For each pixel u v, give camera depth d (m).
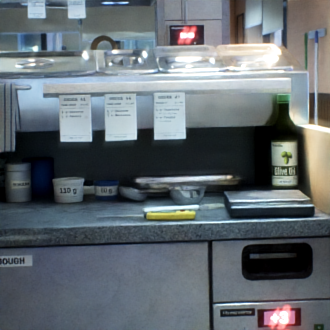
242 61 2.578
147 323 2.140
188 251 2.132
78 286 2.120
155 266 2.130
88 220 2.170
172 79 2.441
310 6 7.930
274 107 2.468
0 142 2.371
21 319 2.117
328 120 7.422
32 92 2.417
